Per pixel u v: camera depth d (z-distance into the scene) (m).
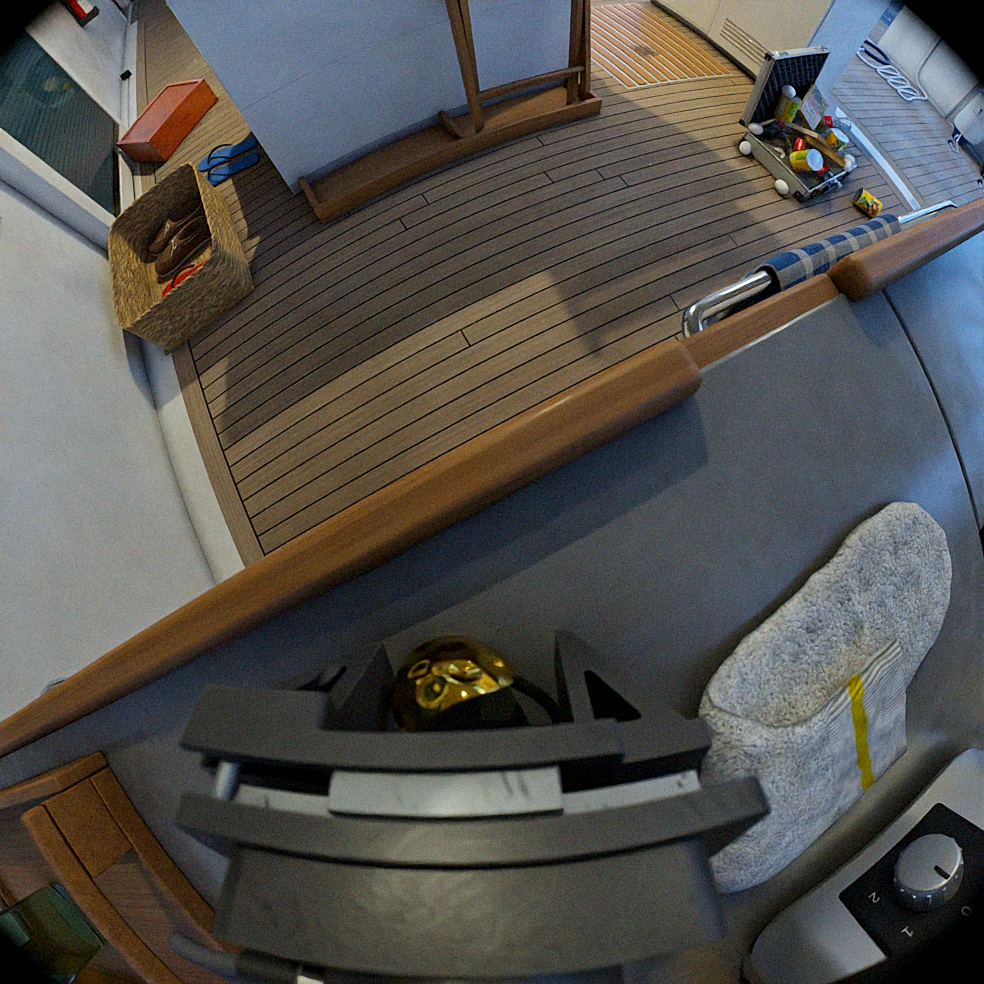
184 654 0.127
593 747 0.064
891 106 1.047
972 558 0.120
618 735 0.066
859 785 0.111
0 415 0.541
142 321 0.946
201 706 0.074
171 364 1.148
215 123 1.226
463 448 0.126
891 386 0.129
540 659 0.133
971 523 0.122
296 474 1.093
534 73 1.036
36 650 0.468
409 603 0.136
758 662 0.119
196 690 0.139
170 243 1.112
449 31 0.783
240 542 1.093
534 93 1.114
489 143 1.107
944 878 0.056
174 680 0.140
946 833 0.077
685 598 0.131
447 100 1.046
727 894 0.120
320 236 1.137
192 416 1.127
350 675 0.100
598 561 0.133
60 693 0.130
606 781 0.070
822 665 0.116
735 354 0.135
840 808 0.111
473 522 0.137
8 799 0.108
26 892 0.135
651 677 0.130
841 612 0.118
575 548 0.134
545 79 0.959
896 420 0.128
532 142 1.117
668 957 0.118
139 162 1.250
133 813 0.134
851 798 0.111
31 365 0.656
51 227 0.777
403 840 0.052
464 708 0.133
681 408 0.135
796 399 0.132
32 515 0.570
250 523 1.094
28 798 0.107
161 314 0.975
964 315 0.127
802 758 0.099
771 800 0.097
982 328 0.125
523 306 1.082
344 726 0.084
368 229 1.128
